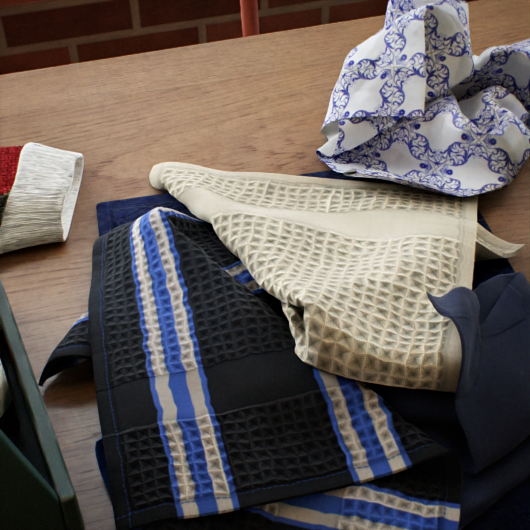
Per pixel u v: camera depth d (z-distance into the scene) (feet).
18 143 2.335
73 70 2.581
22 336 1.854
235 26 5.167
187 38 5.139
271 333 1.701
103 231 2.059
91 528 1.536
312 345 1.594
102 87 2.514
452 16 2.174
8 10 4.777
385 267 1.765
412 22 2.136
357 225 1.953
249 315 1.724
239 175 2.186
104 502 1.572
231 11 5.102
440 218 1.940
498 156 2.065
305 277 1.729
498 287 1.849
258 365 1.656
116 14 4.942
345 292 1.679
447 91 2.197
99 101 2.464
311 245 1.857
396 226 1.927
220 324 1.719
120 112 2.424
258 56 2.610
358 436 1.565
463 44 2.175
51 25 4.888
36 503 1.344
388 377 1.578
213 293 1.763
